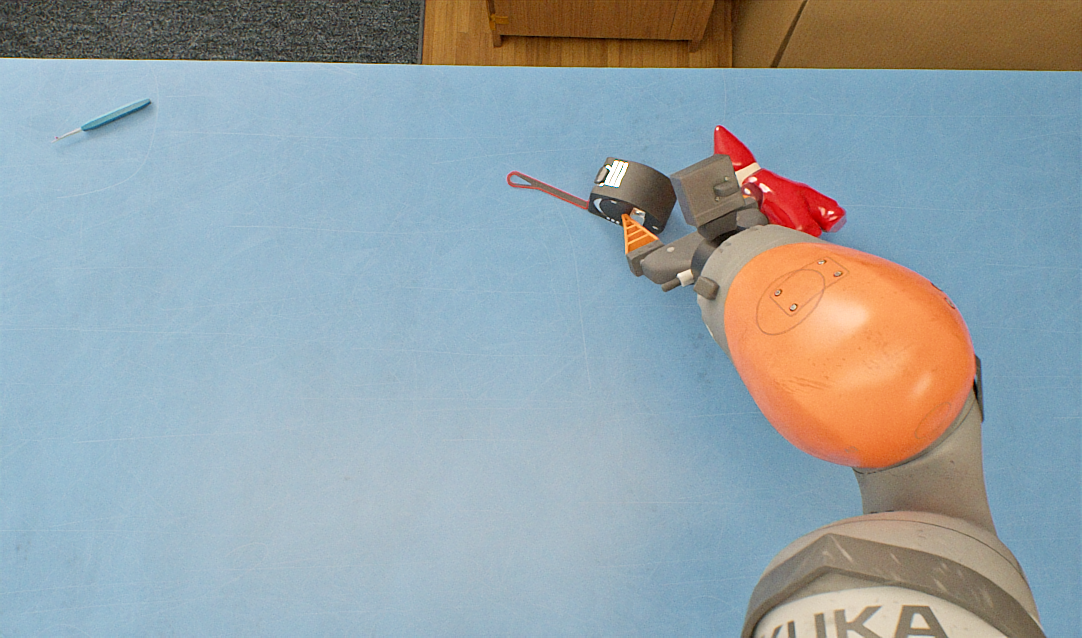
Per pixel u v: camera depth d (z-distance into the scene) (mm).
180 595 756
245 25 1681
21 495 773
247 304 809
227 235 822
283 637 749
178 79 855
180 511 770
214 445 782
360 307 808
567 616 752
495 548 763
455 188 832
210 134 843
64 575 759
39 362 797
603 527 767
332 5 1690
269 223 825
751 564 761
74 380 794
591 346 801
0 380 794
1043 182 834
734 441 783
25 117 847
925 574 373
